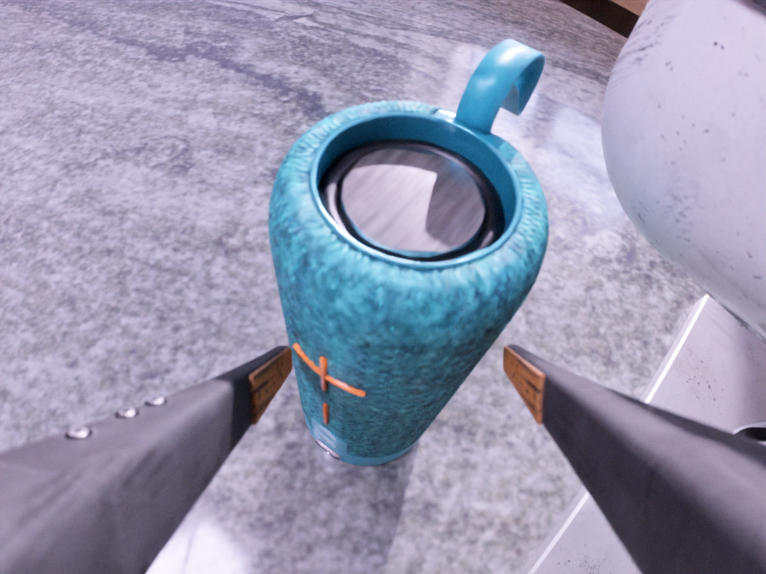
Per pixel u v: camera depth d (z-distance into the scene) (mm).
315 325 105
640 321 305
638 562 51
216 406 79
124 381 246
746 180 86
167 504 59
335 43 449
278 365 117
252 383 97
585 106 438
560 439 83
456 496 233
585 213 354
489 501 233
